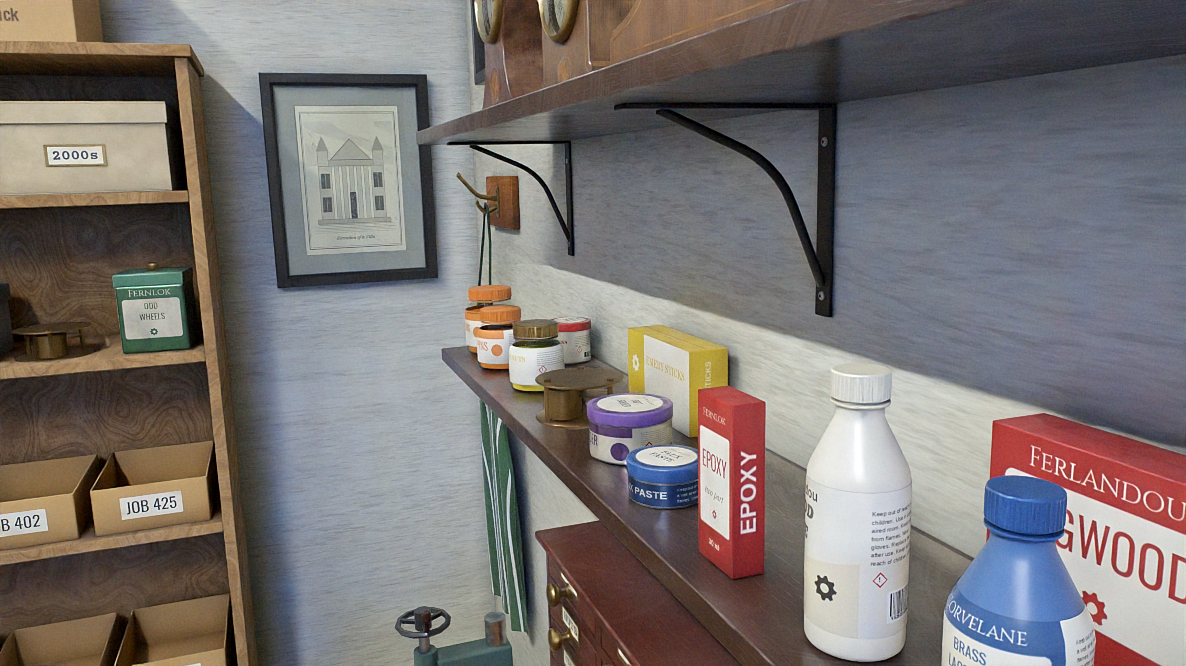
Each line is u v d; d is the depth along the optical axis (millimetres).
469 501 2095
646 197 1084
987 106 563
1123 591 440
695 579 584
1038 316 539
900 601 477
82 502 1583
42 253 1688
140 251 1745
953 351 610
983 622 373
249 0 1771
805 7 368
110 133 1465
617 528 697
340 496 1987
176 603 1837
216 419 1565
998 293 567
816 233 752
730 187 885
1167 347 462
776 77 495
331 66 1842
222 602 1869
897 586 474
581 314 1355
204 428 1837
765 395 854
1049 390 536
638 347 1000
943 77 521
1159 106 455
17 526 1500
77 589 1801
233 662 1758
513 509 1708
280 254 1830
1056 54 424
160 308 1532
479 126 941
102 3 1685
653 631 906
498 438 1713
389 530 2039
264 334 1878
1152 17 321
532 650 1834
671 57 491
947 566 593
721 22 535
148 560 1839
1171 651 418
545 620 1714
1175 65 446
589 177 1270
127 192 1467
